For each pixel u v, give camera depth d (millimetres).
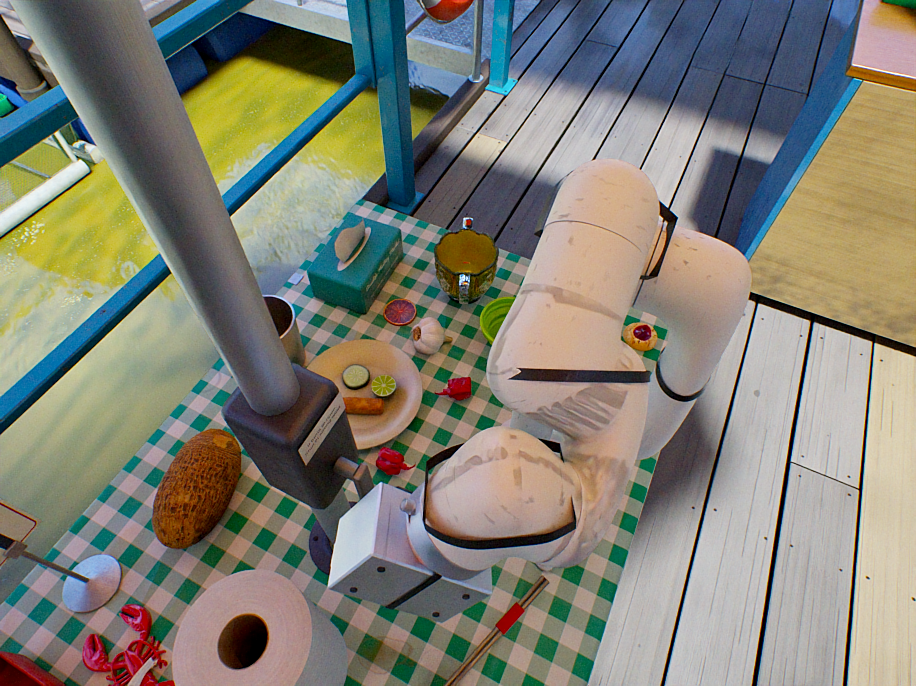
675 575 1478
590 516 389
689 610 1431
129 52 223
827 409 1766
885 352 1896
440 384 945
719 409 1763
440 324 1017
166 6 3081
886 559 1511
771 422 1739
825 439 1707
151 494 831
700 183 2377
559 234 406
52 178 2963
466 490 368
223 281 327
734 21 3174
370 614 743
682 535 1538
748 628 1410
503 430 387
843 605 1444
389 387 909
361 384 927
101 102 231
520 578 772
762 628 1421
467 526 369
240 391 465
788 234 1737
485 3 3257
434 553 394
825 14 3224
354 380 931
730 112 2674
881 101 1377
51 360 1201
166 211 279
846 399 1788
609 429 402
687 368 514
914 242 1588
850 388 1812
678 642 1390
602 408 392
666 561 1498
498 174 2393
